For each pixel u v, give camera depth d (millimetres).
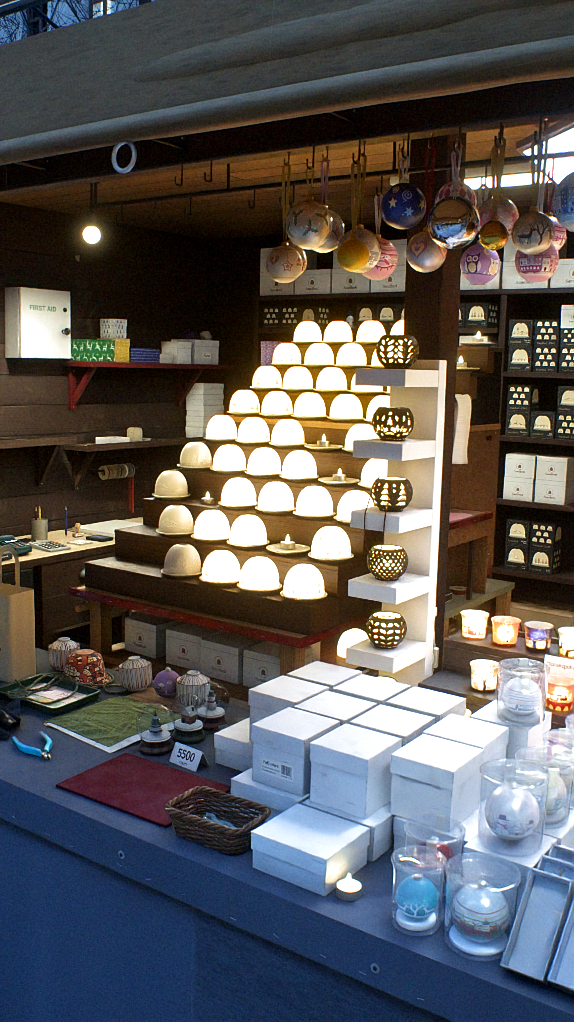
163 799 1697
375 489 2017
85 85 1046
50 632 3937
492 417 2999
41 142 1084
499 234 1551
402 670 2169
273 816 1618
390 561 2157
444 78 793
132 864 1582
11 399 4164
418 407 2075
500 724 1670
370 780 1521
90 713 2102
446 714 1731
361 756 1515
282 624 2302
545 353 3867
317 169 3232
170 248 4878
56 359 4347
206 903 1490
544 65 744
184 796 1608
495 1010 1206
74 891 1703
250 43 911
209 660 2520
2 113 1130
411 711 1741
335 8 856
